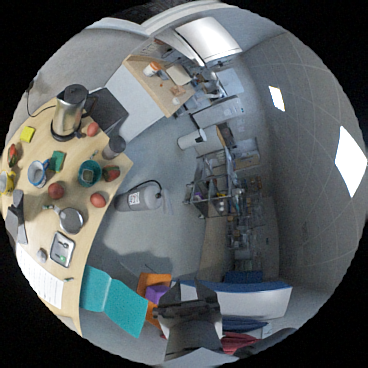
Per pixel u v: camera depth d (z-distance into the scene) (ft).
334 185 1.911
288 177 9.229
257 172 18.003
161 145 6.721
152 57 1.979
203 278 7.501
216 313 0.223
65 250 0.718
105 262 2.725
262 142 13.601
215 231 11.176
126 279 3.068
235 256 17.409
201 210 7.919
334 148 1.515
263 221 19.726
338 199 1.565
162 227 5.483
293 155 6.720
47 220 0.621
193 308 0.251
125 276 3.098
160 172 6.220
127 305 1.204
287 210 10.731
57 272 0.443
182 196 7.509
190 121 11.644
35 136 0.449
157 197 2.814
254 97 9.351
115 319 0.852
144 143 5.571
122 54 1.059
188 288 3.913
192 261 6.852
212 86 9.826
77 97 0.603
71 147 1.057
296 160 6.345
